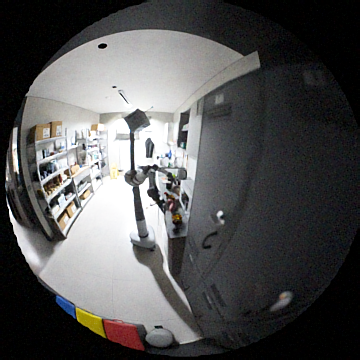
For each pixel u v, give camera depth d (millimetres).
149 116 3594
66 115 1200
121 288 707
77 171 1746
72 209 1440
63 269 432
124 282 807
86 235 1269
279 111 129
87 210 1862
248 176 230
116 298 539
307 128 84
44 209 734
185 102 2333
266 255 151
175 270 1042
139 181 921
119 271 938
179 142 1791
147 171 758
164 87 1572
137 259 1212
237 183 266
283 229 131
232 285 218
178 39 410
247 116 212
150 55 633
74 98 1041
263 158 186
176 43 469
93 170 2577
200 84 1381
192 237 584
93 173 2597
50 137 760
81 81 654
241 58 540
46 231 628
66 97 819
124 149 3772
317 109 52
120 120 3321
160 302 665
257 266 163
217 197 358
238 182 263
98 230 1486
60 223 952
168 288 875
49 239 629
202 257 448
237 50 440
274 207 159
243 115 224
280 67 78
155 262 1231
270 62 310
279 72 87
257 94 166
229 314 159
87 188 2346
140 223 1277
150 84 1411
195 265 529
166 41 431
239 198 259
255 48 316
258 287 131
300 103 80
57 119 937
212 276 340
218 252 327
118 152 3735
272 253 138
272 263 129
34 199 495
